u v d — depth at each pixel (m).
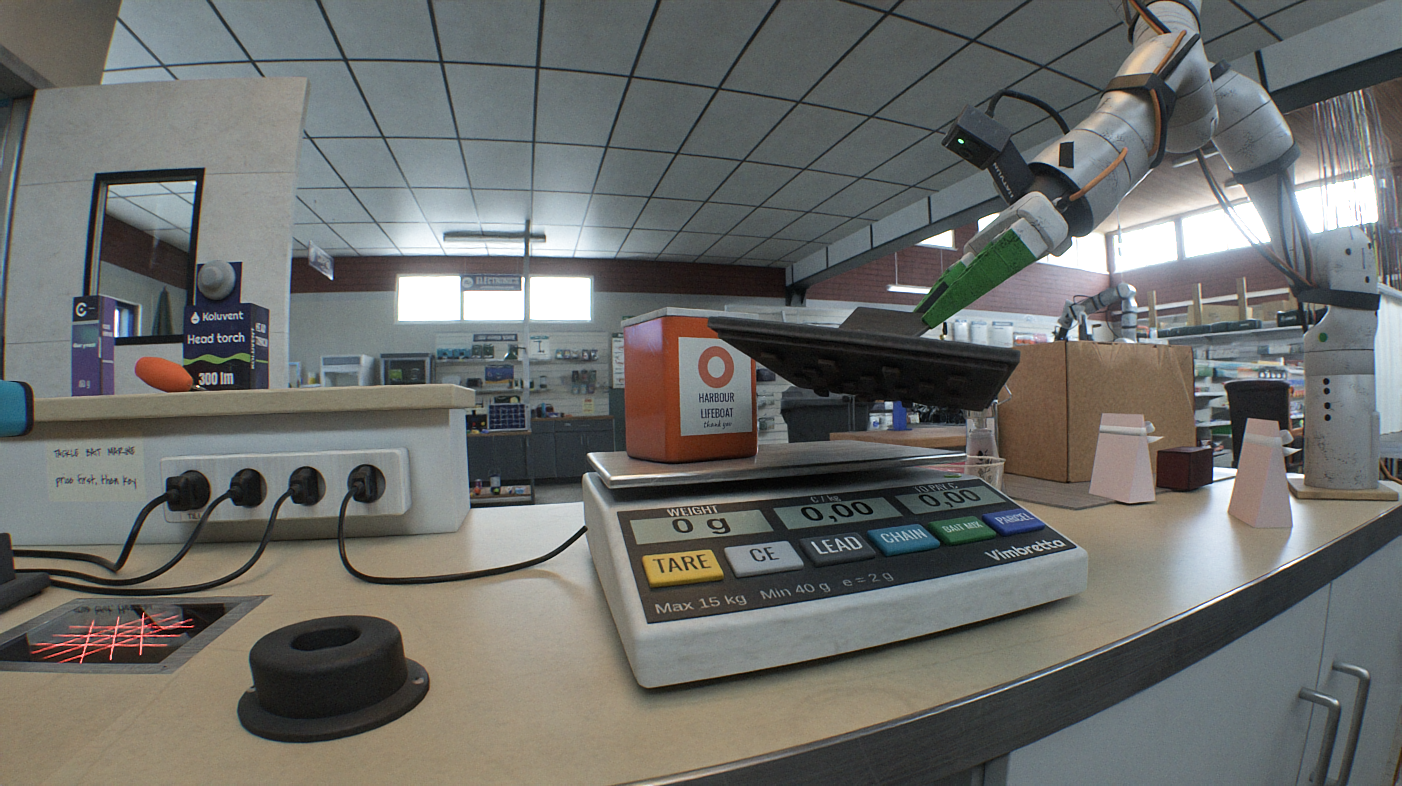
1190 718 0.336
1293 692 0.413
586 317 8.554
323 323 6.977
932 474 0.477
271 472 0.486
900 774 0.234
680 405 0.426
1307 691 0.414
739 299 9.436
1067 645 0.297
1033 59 3.400
